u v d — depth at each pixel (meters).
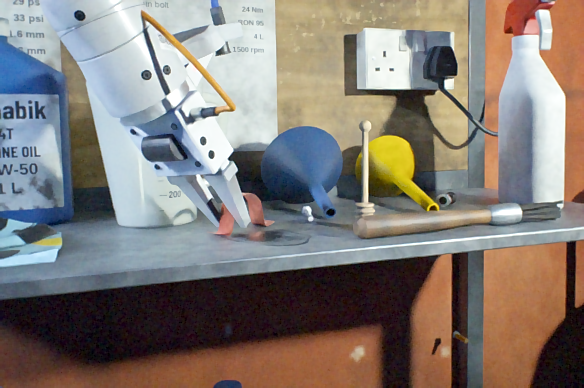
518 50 0.689
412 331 0.916
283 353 0.846
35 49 0.679
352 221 0.603
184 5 0.732
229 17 0.752
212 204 0.544
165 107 0.449
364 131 0.553
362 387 0.893
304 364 0.858
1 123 0.585
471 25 0.873
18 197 0.594
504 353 0.979
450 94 0.805
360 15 0.813
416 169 0.793
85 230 0.576
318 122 0.803
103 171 0.714
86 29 0.404
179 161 0.489
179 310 0.791
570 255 1.012
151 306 0.778
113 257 0.453
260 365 0.835
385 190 0.775
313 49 0.794
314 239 0.511
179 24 0.732
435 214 0.532
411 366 0.919
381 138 0.777
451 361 0.944
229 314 0.815
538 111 0.644
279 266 0.451
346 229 0.558
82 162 0.705
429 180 0.866
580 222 0.575
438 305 0.929
